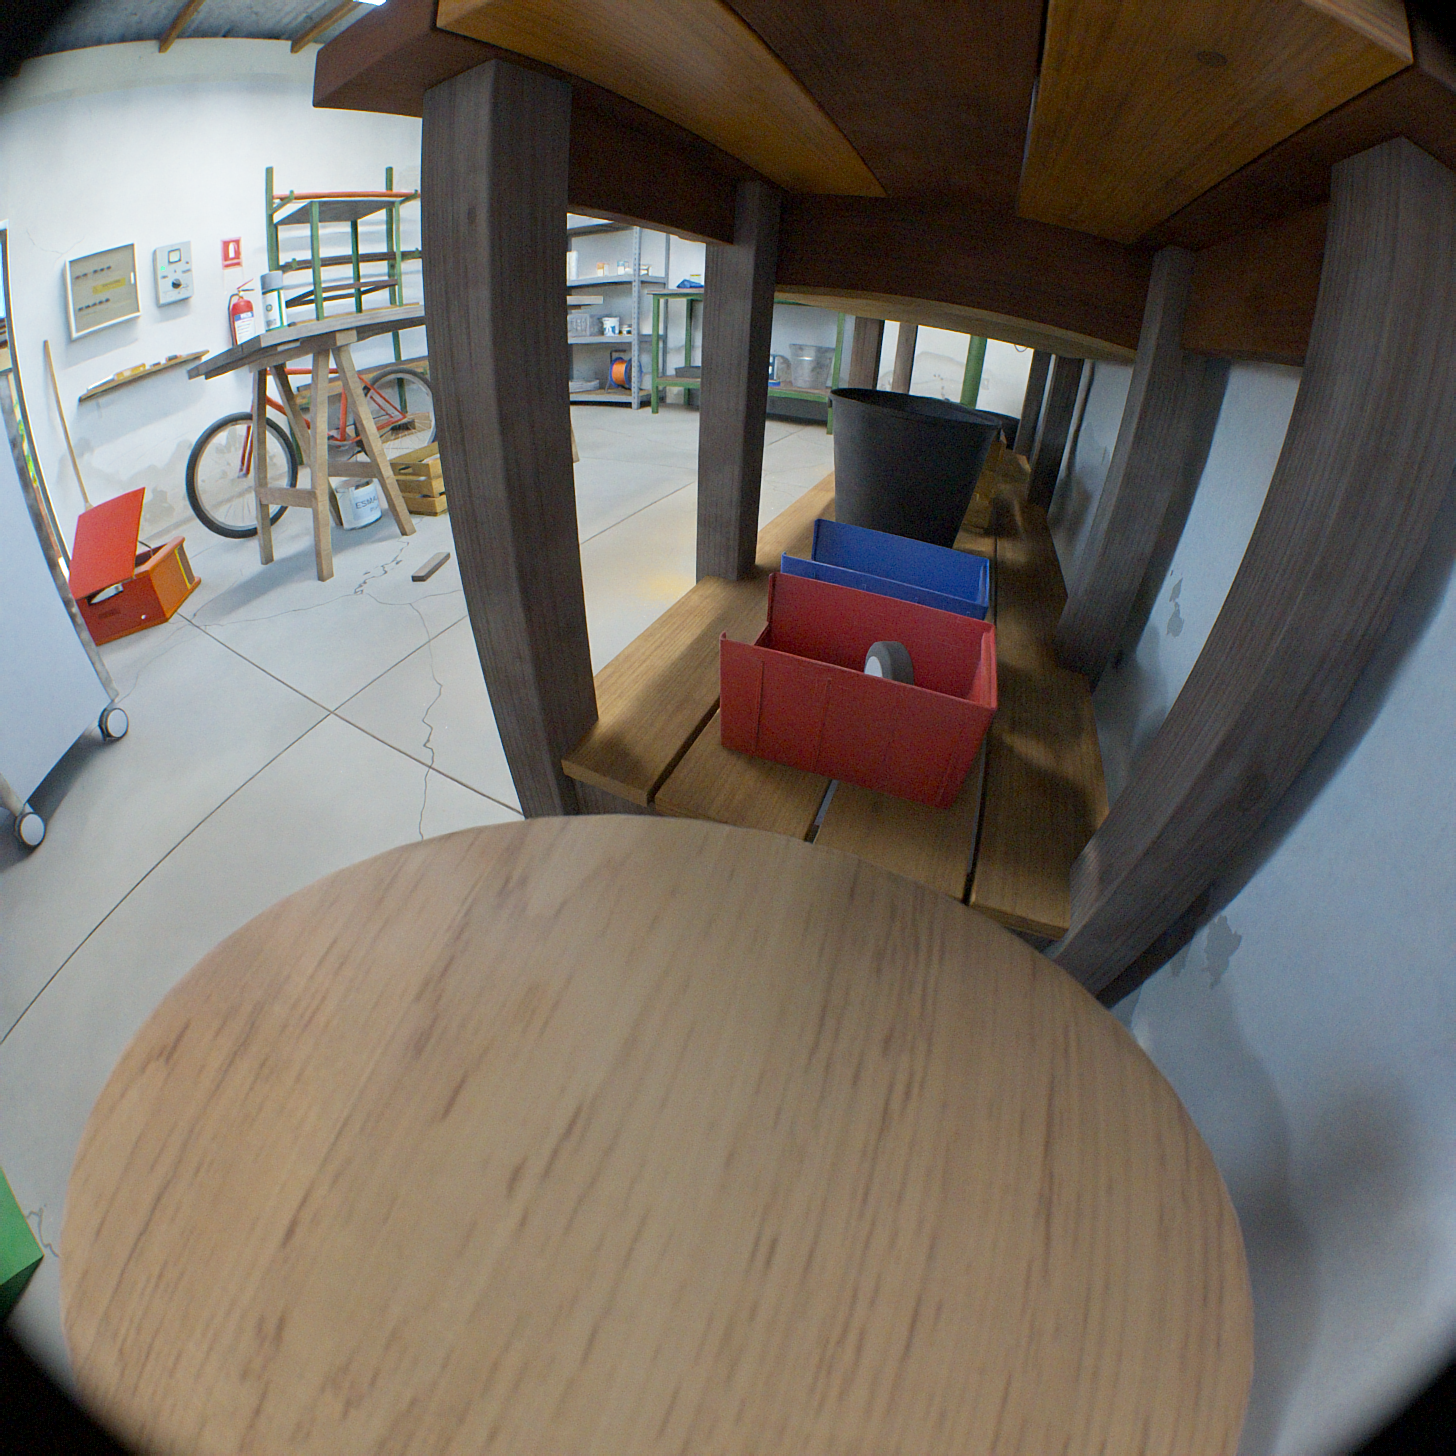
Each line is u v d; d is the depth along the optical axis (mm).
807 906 129
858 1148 85
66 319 965
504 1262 62
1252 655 233
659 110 286
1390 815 169
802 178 475
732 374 660
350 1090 82
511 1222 69
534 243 280
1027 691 657
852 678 447
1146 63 107
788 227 579
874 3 127
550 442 379
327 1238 56
